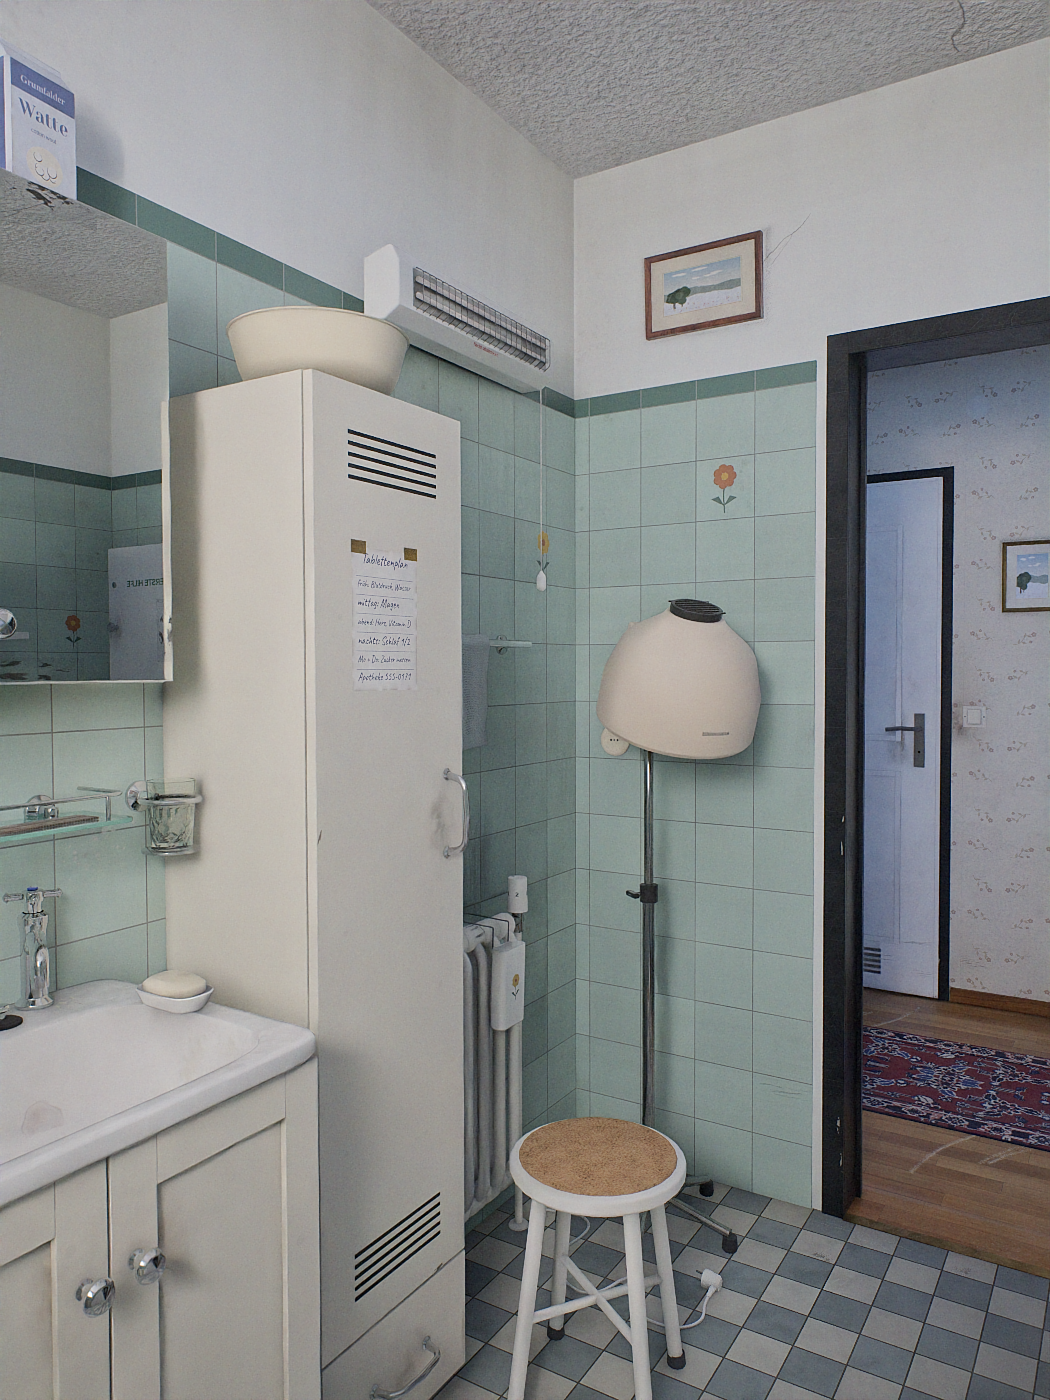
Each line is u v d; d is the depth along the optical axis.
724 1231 2.189
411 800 1.548
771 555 2.361
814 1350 1.868
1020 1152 2.627
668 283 2.468
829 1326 1.936
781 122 2.328
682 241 2.466
